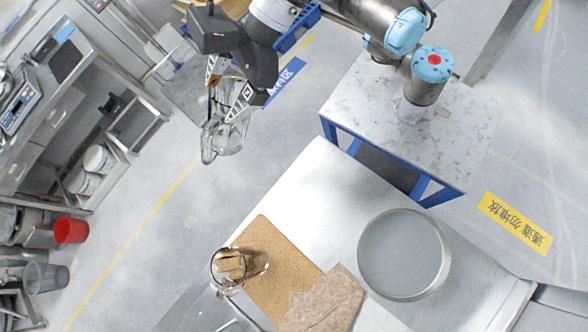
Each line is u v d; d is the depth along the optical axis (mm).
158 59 1977
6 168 1001
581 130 1310
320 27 1915
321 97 1691
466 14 1156
